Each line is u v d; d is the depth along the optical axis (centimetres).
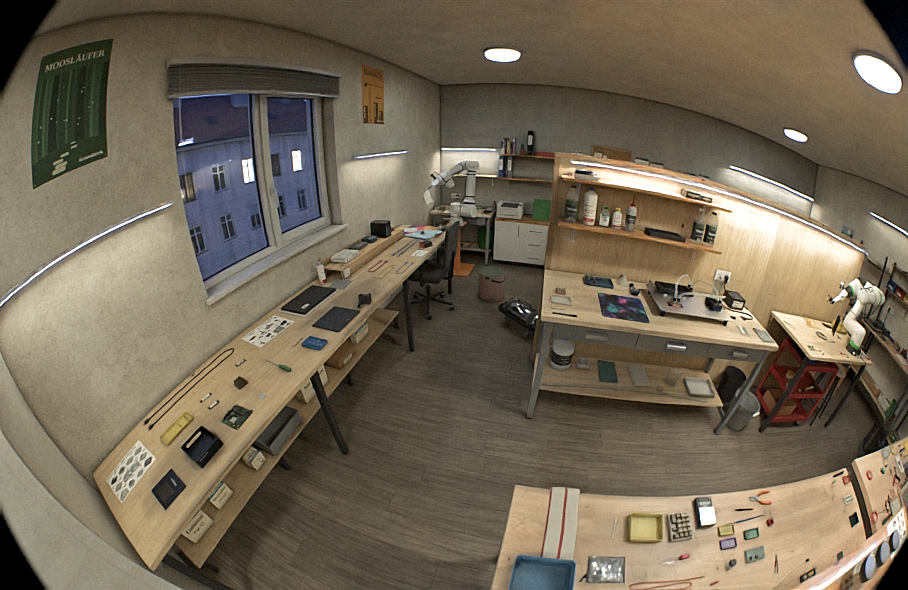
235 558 101.1
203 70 89.3
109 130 54.8
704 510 66.5
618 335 162.9
